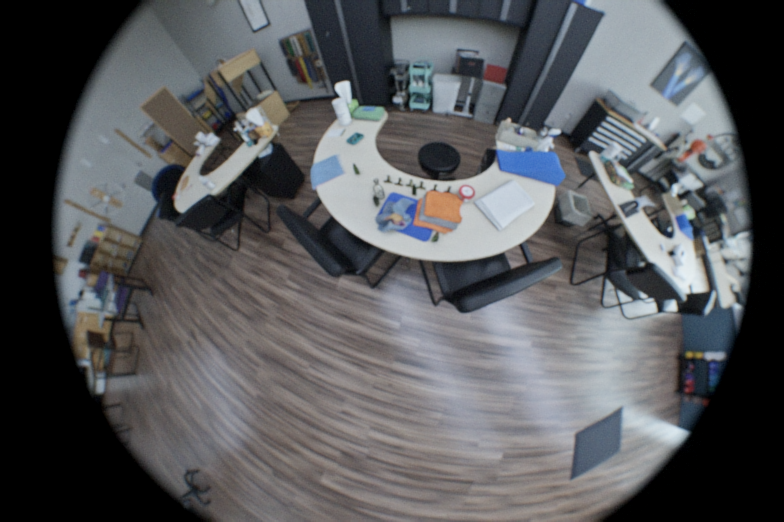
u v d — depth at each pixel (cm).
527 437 77.0
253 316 132.7
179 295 140.3
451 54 179.3
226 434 76.0
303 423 92.7
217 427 77.5
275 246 163.1
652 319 92.5
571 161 195.8
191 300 137.9
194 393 89.8
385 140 218.8
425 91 208.8
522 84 156.0
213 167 249.5
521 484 55.2
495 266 97.0
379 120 120.6
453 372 110.4
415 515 51.1
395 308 134.3
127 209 155.7
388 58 188.7
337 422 94.9
